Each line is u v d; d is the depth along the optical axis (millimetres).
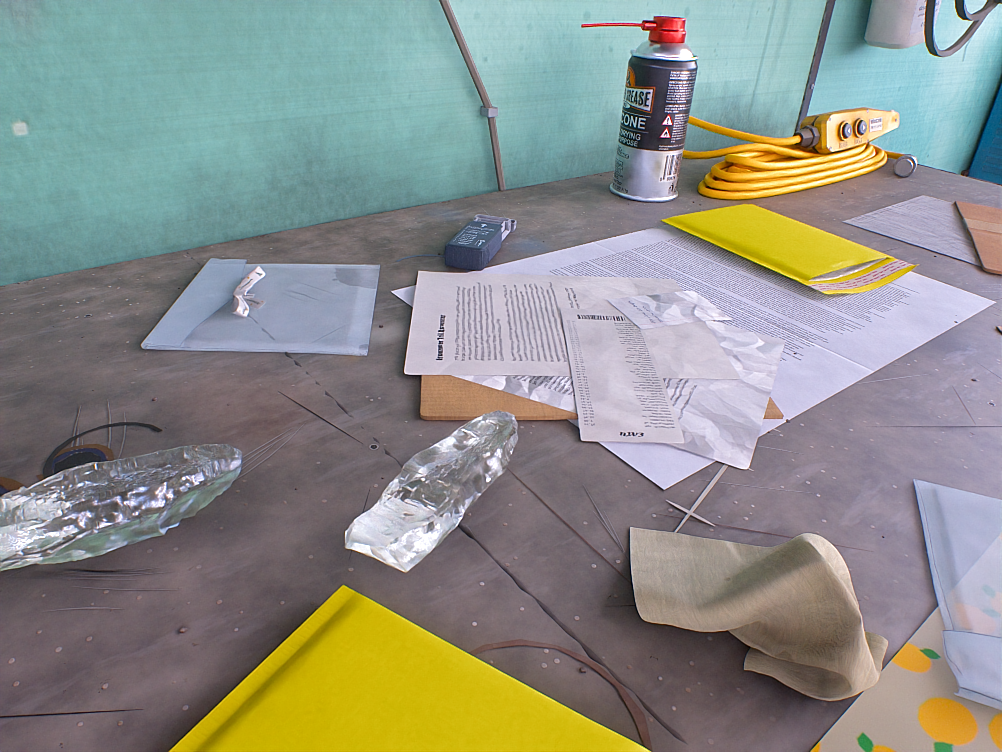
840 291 743
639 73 933
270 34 752
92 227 724
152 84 702
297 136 822
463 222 888
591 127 1118
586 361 585
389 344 604
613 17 1046
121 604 354
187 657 330
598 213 948
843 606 324
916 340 663
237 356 574
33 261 703
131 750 289
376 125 880
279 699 299
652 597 358
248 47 744
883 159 1289
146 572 373
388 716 294
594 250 824
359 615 343
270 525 409
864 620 370
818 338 655
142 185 738
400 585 376
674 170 996
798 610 342
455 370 564
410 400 531
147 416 495
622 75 1111
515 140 1032
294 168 837
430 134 936
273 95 783
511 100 995
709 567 389
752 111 1375
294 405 517
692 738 308
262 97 777
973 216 1022
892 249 889
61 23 631
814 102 1506
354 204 910
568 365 579
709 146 1336
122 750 289
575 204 977
